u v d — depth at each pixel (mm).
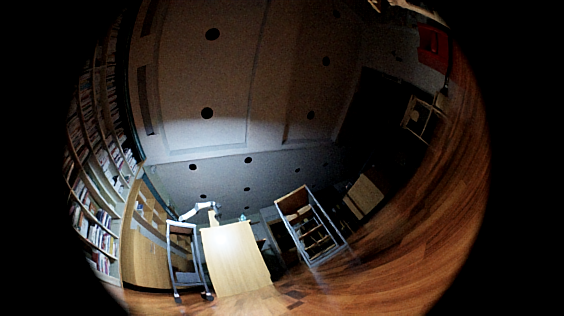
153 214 1512
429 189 259
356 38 1816
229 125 2247
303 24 1421
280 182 4789
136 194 1096
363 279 190
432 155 475
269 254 4163
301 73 2135
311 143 3285
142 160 1442
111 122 552
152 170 1923
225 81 1716
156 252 971
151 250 848
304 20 1360
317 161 4998
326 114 3102
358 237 949
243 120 2312
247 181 3978
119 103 674
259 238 4678
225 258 1080
